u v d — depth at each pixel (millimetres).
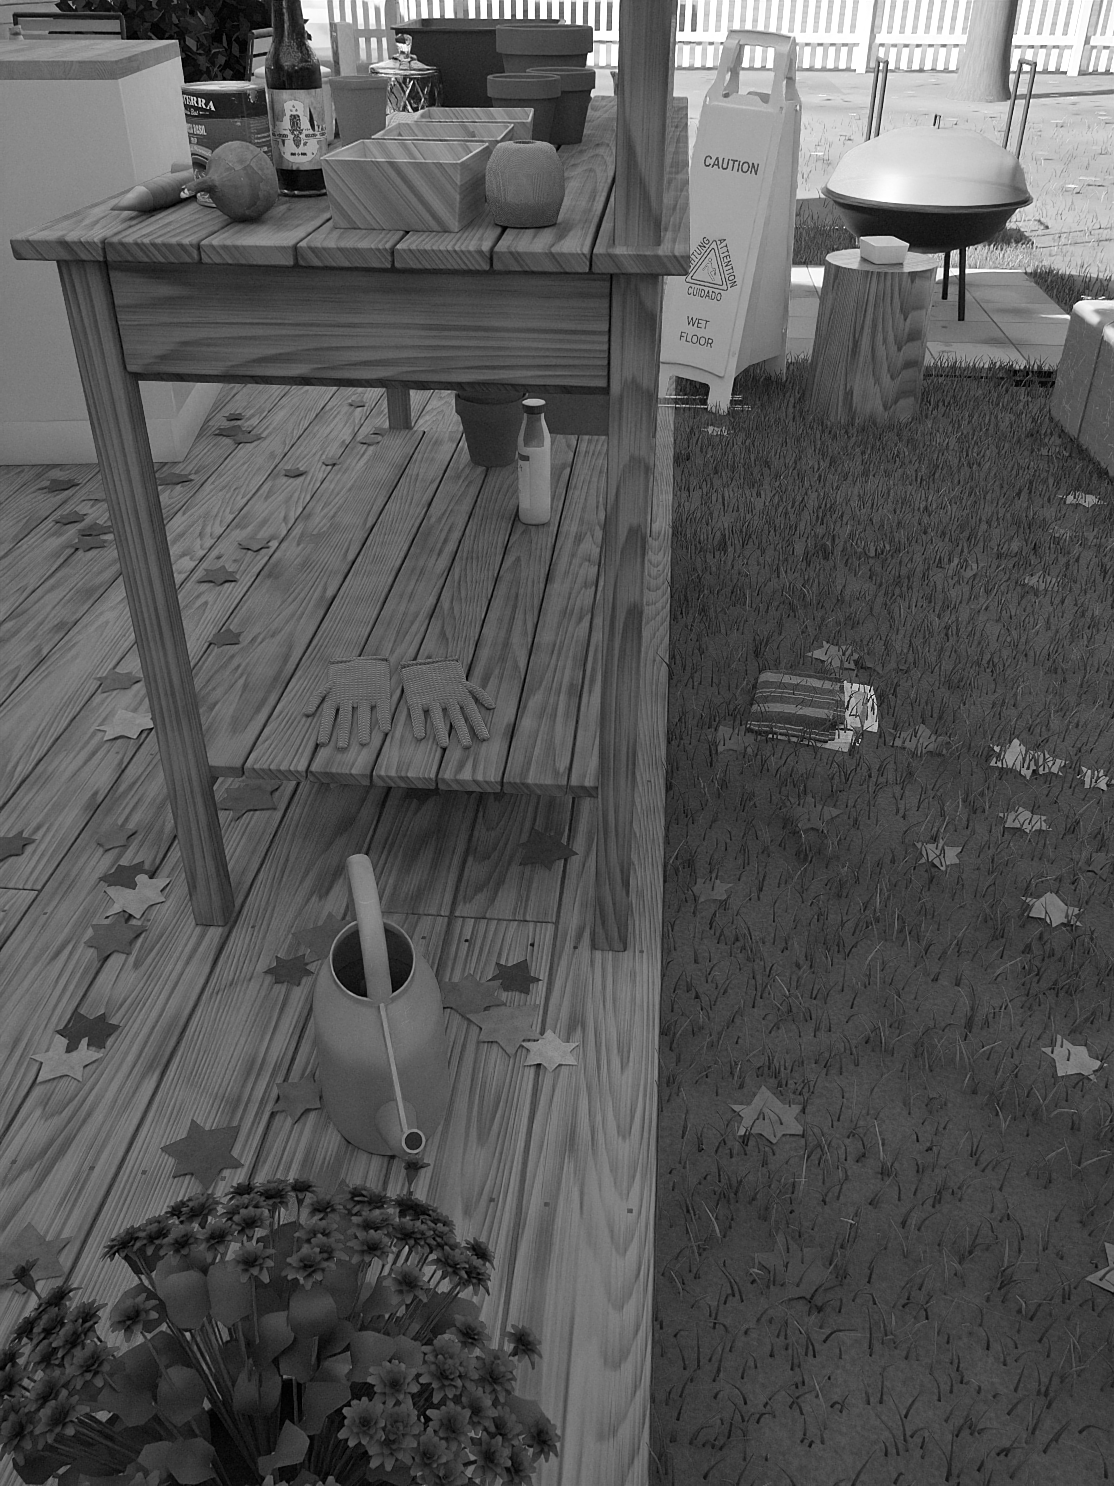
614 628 1373
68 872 1778
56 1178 1334
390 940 1445
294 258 1160
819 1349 1172
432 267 1149
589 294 1189
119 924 1674
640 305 1178
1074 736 2097
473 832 1867
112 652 2338
